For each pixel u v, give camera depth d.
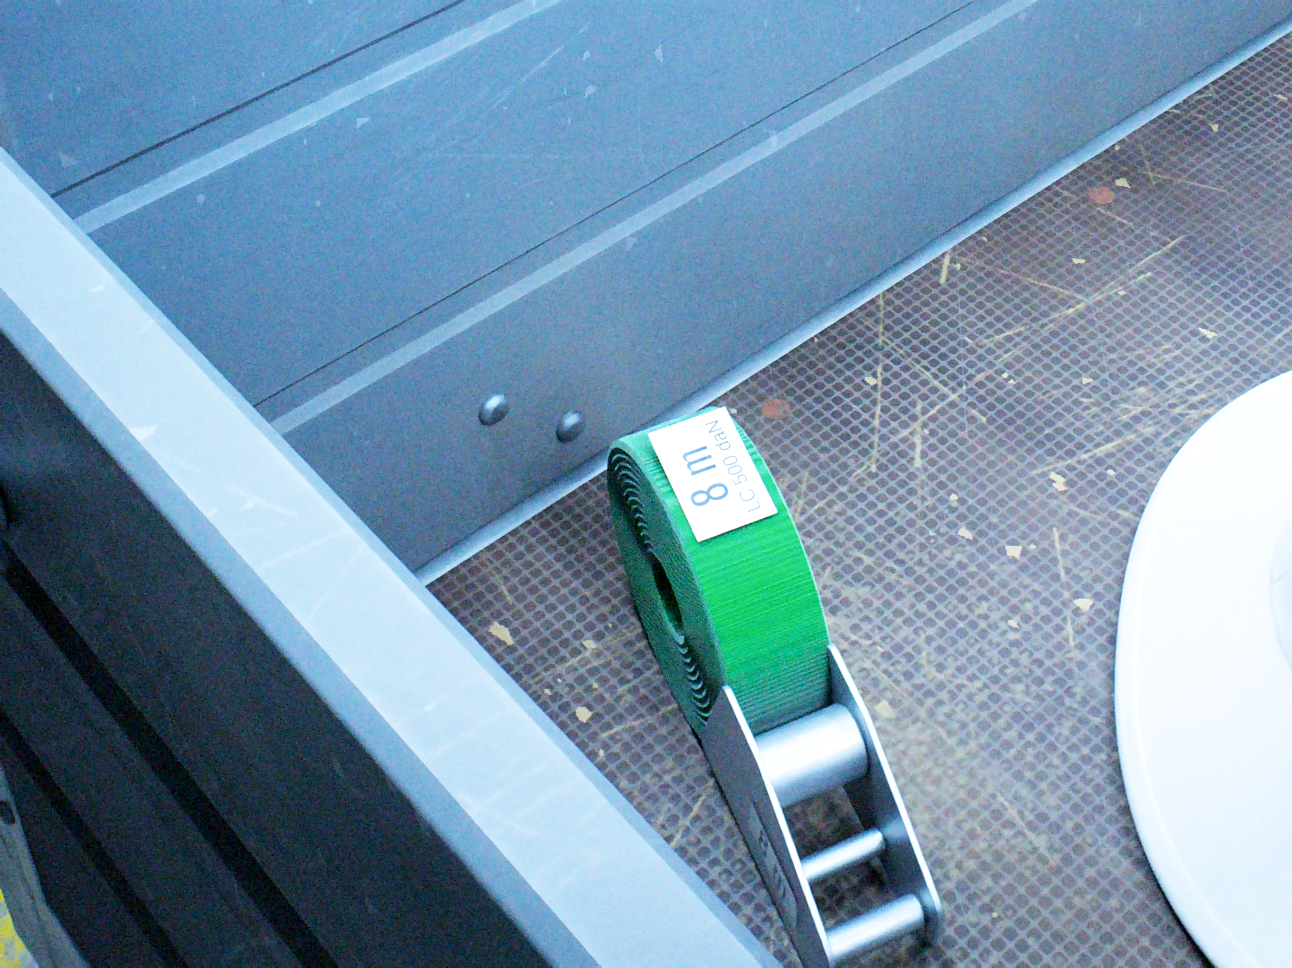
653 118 0.770
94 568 0.464
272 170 0.663
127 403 0.421
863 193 0.876
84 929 0.660
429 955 0.386
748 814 0.691
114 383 0.425
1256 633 0.726
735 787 0.698
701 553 0.687
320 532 0.396
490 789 0.355
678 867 0.346
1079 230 0.935
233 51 0.634
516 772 0.357
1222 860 0.685
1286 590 0.726
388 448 0.753
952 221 0.929
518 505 0.821
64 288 0.445
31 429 0.457
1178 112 0.996
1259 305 0.899
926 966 0.677
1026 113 0.931
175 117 0.630
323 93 0.668
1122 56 0.963
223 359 0.684
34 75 0.593
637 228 0.791
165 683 0.457
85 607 0.486
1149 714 0.730
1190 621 0.747
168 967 0.582
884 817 0.684
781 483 0.826
